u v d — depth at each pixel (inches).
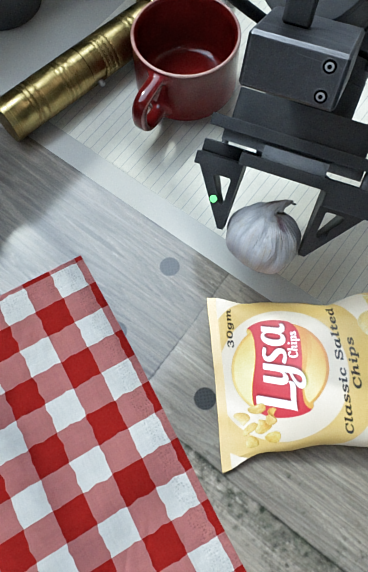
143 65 16.93
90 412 15.29
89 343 16.00
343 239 17.19
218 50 19.22
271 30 8.44
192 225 17.48
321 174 12.62
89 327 16.17
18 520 14.34
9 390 15.55
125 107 19.15
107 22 18.65
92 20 20.61
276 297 16.55
